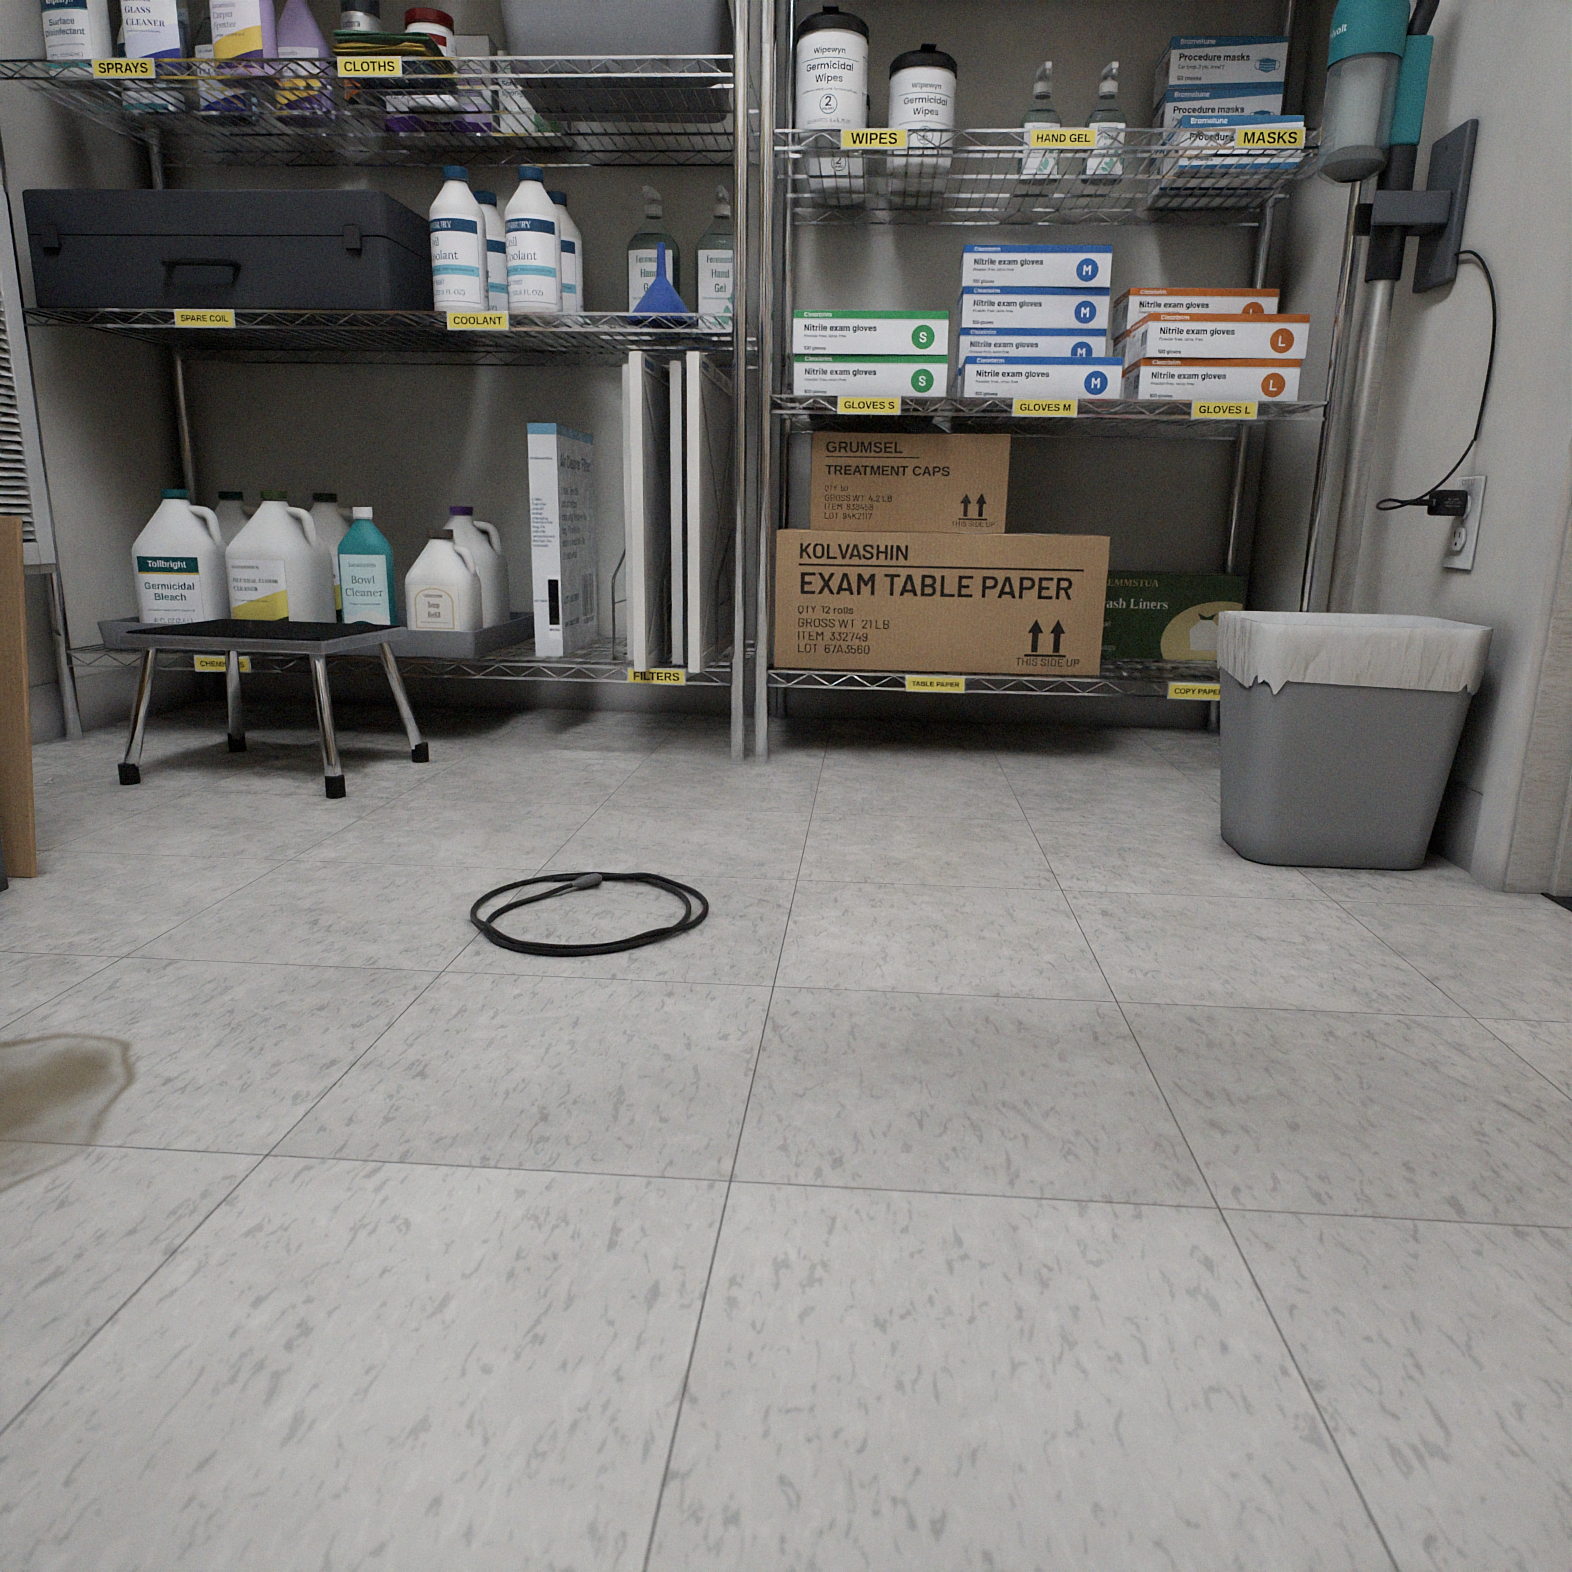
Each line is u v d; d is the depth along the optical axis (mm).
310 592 1993
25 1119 768
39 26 1909
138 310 1816
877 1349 571
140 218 1793
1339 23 1436
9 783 1249
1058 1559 458
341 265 1789
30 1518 467
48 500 1907
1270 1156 752
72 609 2035
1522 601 1271
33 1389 535
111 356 2115
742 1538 464
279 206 1774
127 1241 644
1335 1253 653
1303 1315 602
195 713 2272
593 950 1069
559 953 1064
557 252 1829
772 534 2286
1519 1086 853
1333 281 1868
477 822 1519
